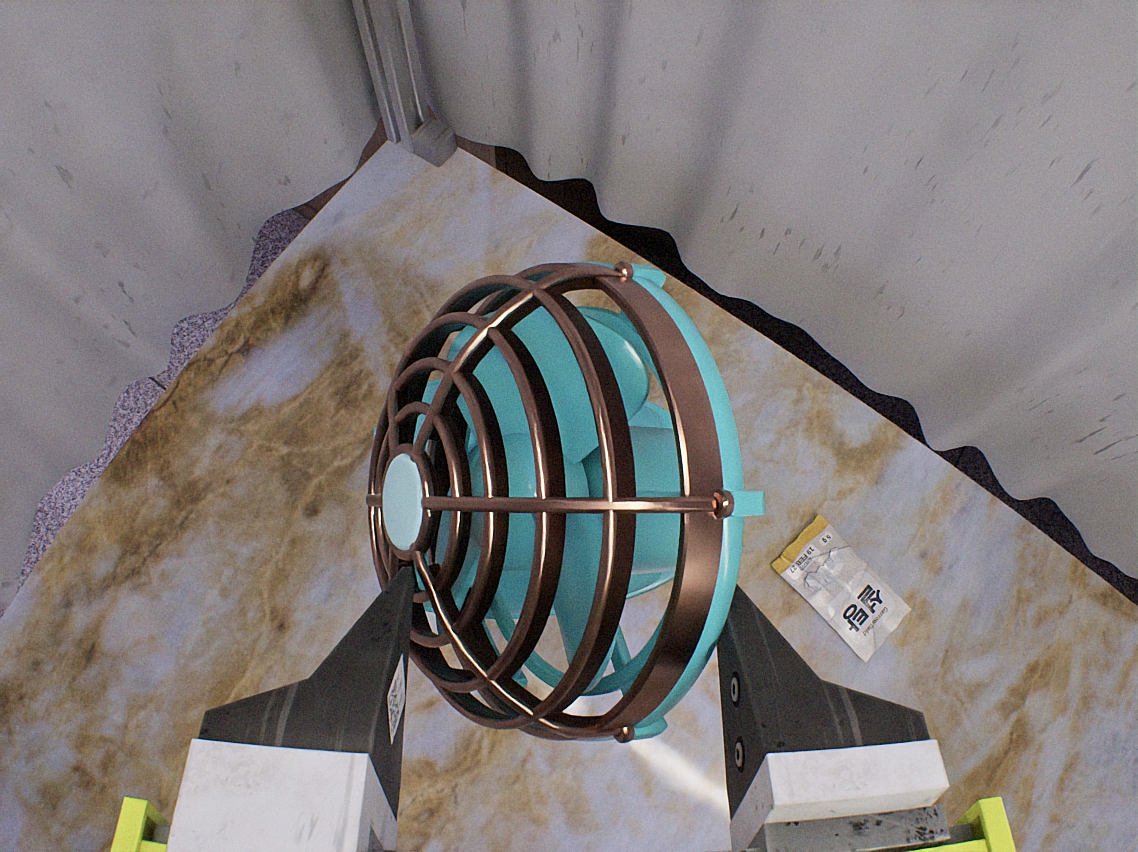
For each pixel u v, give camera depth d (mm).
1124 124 303
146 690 554
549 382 224
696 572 179
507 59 579
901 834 145
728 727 183
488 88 621
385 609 188
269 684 560
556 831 536
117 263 532
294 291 650
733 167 519
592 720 202
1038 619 585
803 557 591
